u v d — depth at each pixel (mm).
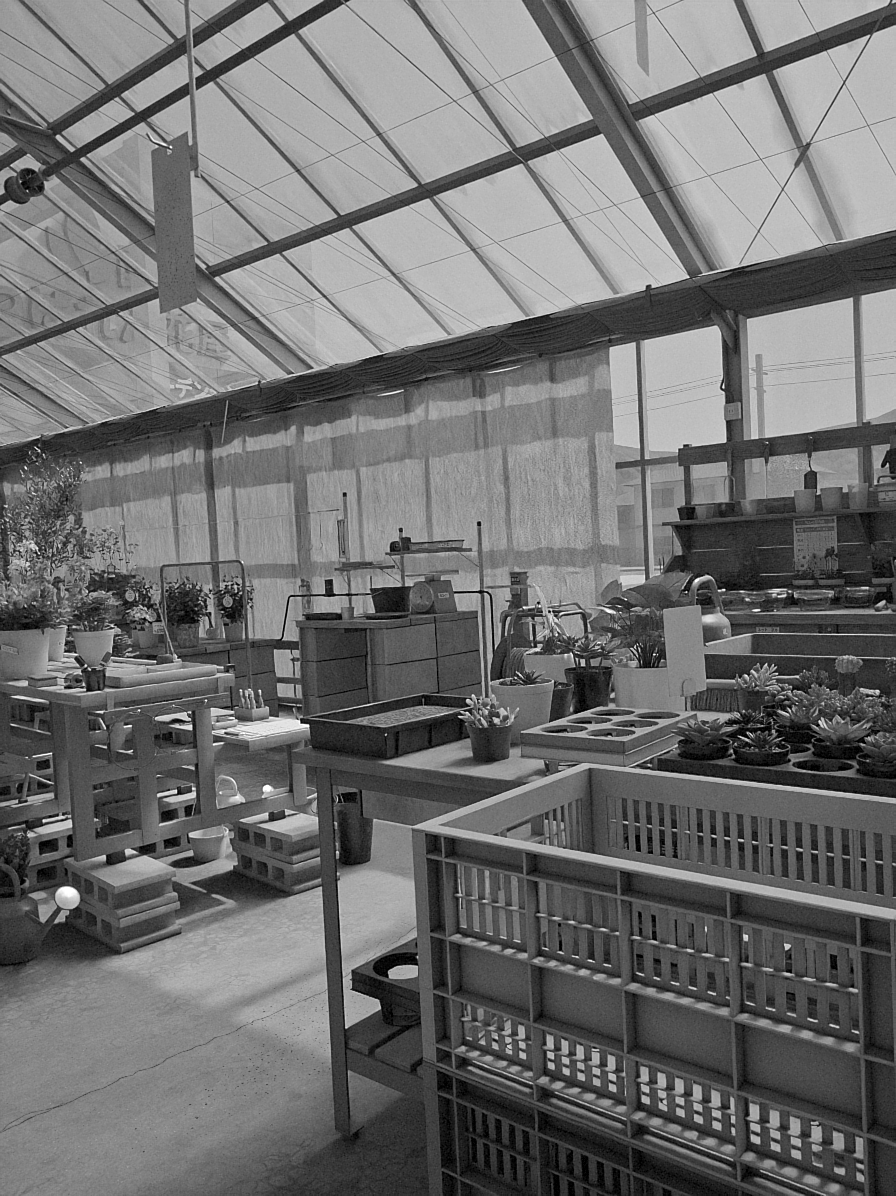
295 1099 1955
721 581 4800
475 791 1550
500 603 5687
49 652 3914
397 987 1786
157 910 2831
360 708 1897
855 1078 776
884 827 1062
